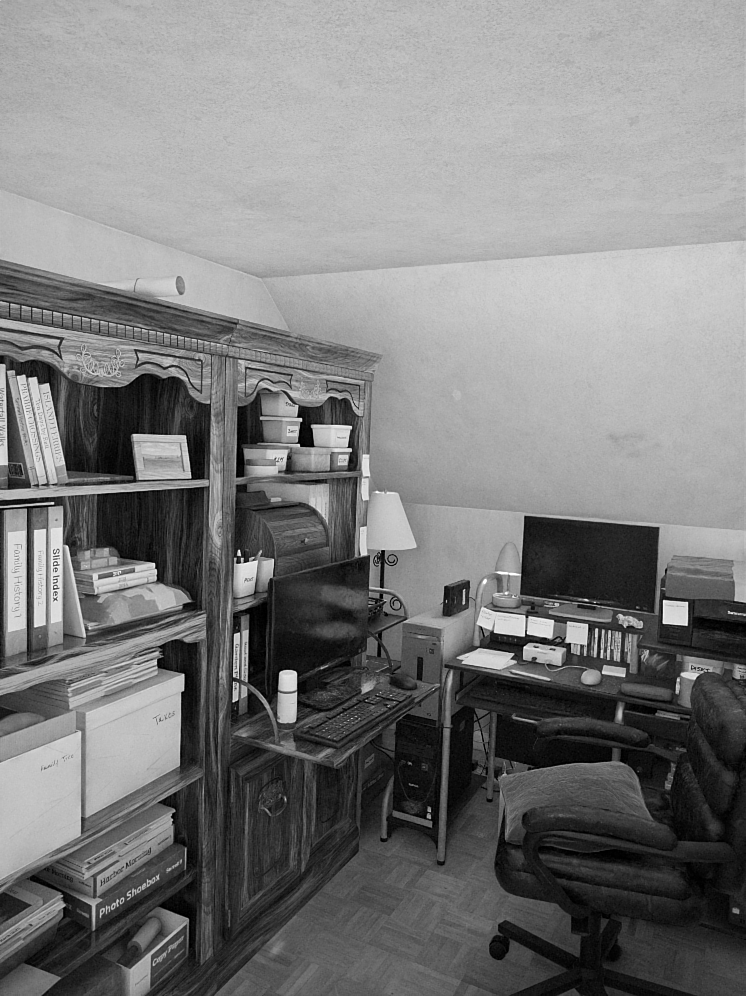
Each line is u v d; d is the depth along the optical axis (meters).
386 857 2.738
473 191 1.758
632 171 1.592
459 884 2.589
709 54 1.107
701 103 1.266
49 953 1.657
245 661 2.184
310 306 2.886
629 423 2.831
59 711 1.703
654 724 2.335
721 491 2.973
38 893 1.688
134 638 1.705
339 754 1.938
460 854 2.776
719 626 2.442
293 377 2.202
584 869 1.752
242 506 2.377
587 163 1.556
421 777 2.751
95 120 1.429
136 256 2.287
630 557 2.717
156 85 1.273
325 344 2.272
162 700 1.894
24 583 1.504
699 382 2.556
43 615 1.538
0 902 1.627
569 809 1.697
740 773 1.686
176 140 1.513
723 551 3.167
